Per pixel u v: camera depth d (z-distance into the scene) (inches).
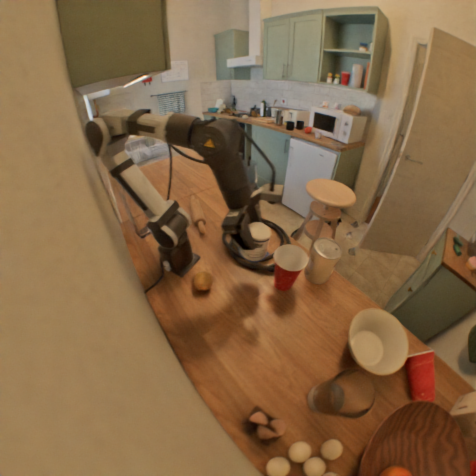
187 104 106.48
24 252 2.24
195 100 107.75
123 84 29.63
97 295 5.17
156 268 21.62
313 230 55.58
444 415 6.44
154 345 9.39
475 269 21.60
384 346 13.41
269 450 8.92
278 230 25.61
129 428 2.32
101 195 18.12
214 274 21.09
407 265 63.52
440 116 33.10
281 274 17.39
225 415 11.02
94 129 11.83
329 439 8.99
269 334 16.01
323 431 9.54
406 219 57.11
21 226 2.36
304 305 18.02
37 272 2.45
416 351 12.76
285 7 57.79
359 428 9.14
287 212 89.91
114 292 7.42
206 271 19.81
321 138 65.05
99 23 11.74
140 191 16.31
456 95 27.36
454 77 24.80
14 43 2.17
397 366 10.54
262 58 72.76
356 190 80.72
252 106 109.13
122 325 6.09
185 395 8.32
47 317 2.19
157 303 18.27
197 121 11.56
